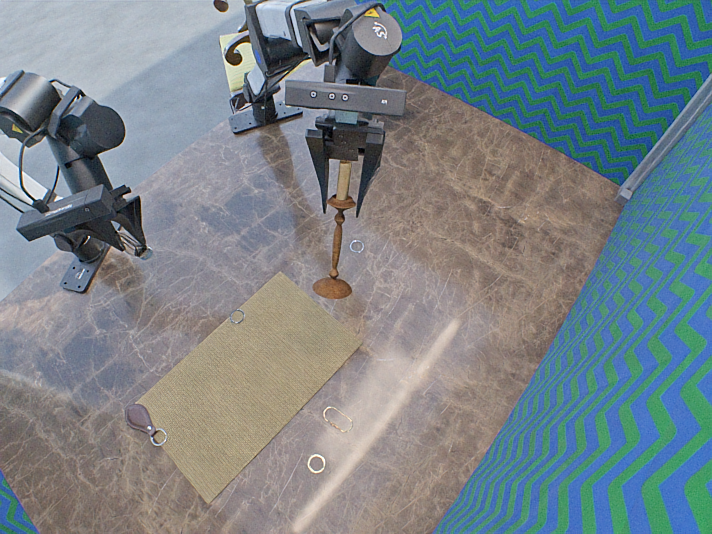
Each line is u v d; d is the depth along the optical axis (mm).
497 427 659
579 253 823
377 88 372
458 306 769
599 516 245
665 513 189
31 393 692
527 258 819
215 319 764
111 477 624
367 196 902
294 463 638
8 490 596
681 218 461
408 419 670
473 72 973
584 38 731
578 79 803
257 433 658
